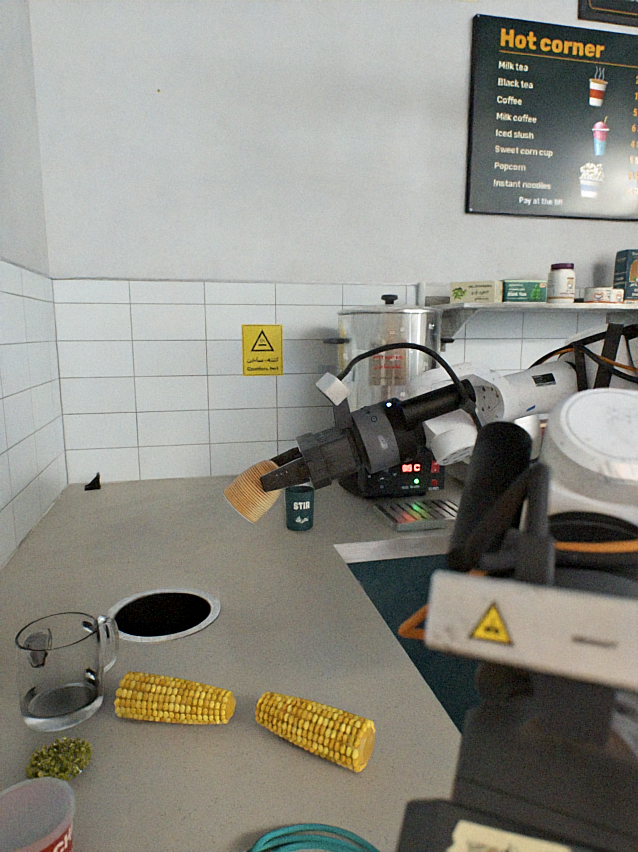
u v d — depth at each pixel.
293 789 0.540
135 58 1.493
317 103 1.612
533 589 0.183
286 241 1.652
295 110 1.602
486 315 1.821
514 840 0.195
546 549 0.194
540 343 1.879
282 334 1.683
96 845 0.482
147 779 0.553
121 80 1.494
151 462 1.658
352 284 1.707
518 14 1.700
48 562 1.073
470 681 1.325
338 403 0.721
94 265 1.548
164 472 1.671
